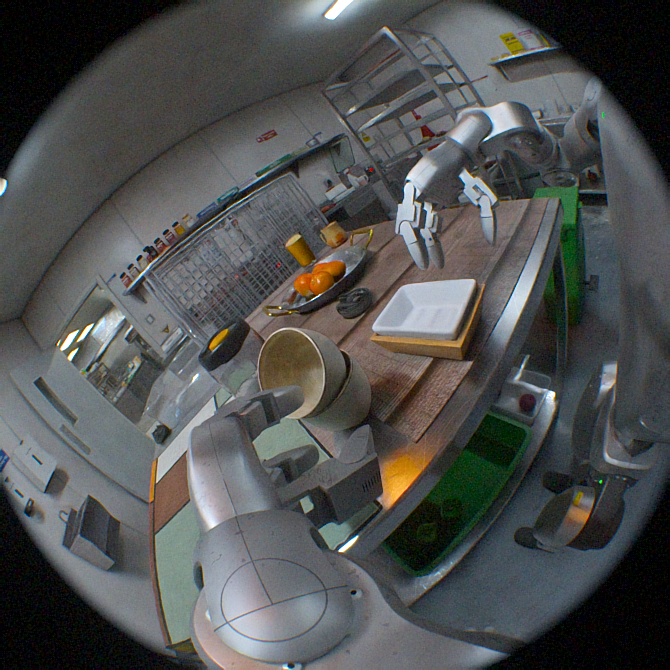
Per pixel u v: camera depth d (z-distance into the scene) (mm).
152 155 1777
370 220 3362
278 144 2537
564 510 187
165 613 141
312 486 106
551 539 181
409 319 329
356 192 2410
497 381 234
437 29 1178
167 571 216
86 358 4893
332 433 294
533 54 743
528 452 644
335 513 105
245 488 85
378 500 198
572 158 176
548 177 233
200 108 1615
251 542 54
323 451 279
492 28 776
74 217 1382
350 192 2519
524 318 251
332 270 608
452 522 632
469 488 691
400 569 589
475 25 862
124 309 2074
